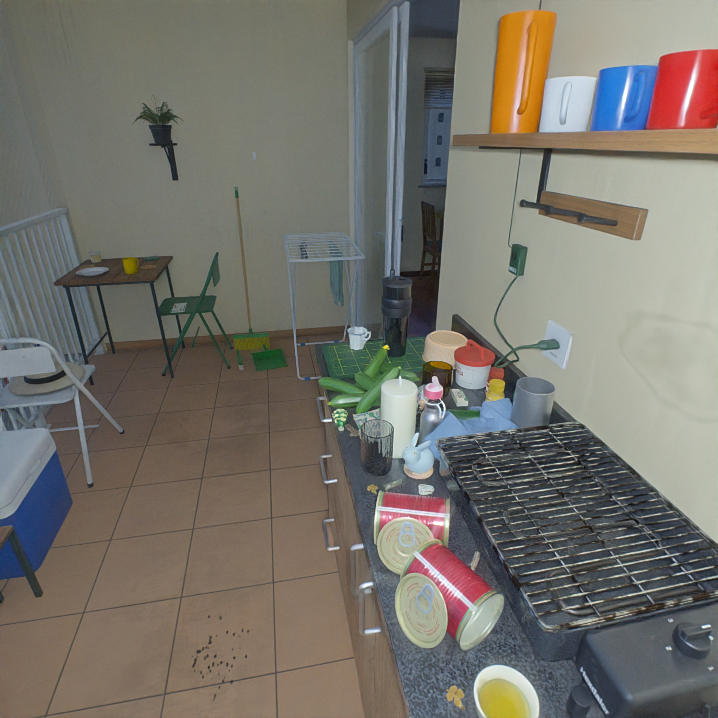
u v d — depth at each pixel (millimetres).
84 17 2716
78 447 2475
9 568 1701
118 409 2828
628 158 771
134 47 2827
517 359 1088
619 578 659
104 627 1554
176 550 1852
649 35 706
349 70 3082
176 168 3158
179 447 2477
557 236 984
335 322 3889
